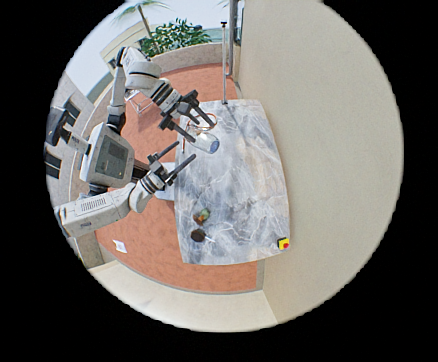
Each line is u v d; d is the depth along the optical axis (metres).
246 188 0.647
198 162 0.717
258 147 0.756
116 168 0.342
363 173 0.135
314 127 0.423
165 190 1.088
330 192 0.306
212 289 0.655
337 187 0.267
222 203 0.613
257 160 0.718
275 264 0.622
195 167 0.703
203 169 0.698
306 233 0.402
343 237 0.135
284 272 0.422
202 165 0.709
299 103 0.509
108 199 0.137
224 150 0.749
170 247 0.985
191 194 0.634
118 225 0.983
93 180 0.194
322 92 0.303
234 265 0.895
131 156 0.472
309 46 0.228
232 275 0.808
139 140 1.666
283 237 0.494
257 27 0.585
